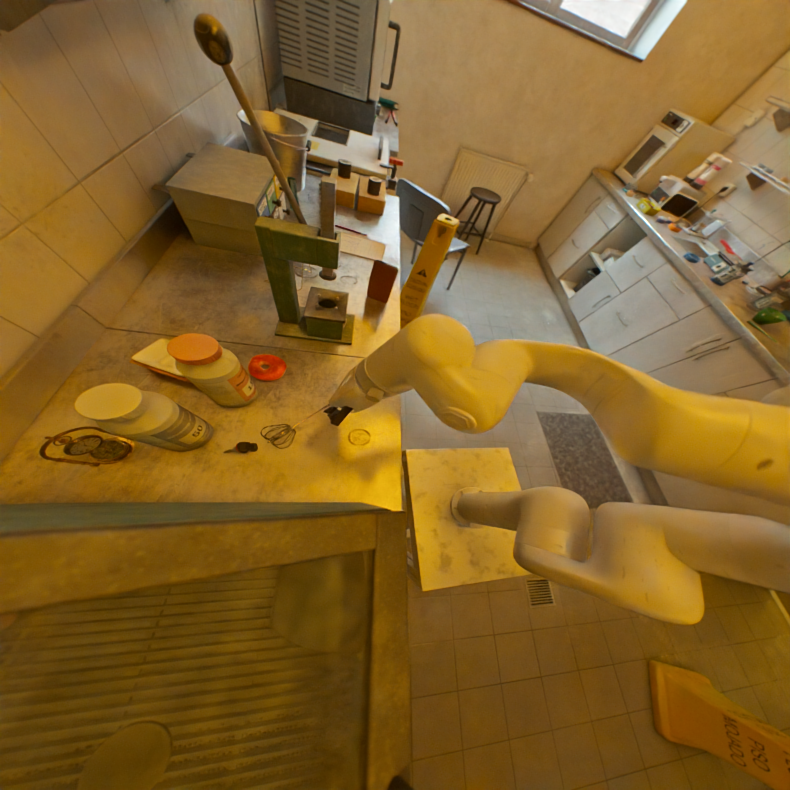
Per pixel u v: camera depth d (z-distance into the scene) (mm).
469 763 970
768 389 1300
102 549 128
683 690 1153
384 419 646
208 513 204
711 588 1535
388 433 630
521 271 2909
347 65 1282
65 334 514
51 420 487
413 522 624
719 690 1278
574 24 1830
